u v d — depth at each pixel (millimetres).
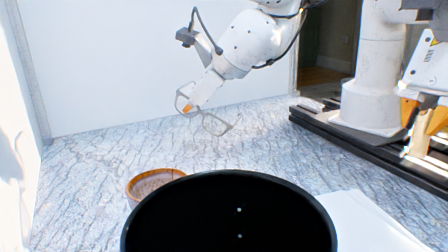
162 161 652
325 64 4755
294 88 1029
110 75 800
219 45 537
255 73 972
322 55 4807
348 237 361
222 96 951
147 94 855
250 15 498
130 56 805
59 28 721
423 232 430
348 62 4343
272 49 528
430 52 389
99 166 644
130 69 815
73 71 762
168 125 835
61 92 767
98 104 812
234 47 513
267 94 1016
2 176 384
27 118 627
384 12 561
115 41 779
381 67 600
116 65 798
